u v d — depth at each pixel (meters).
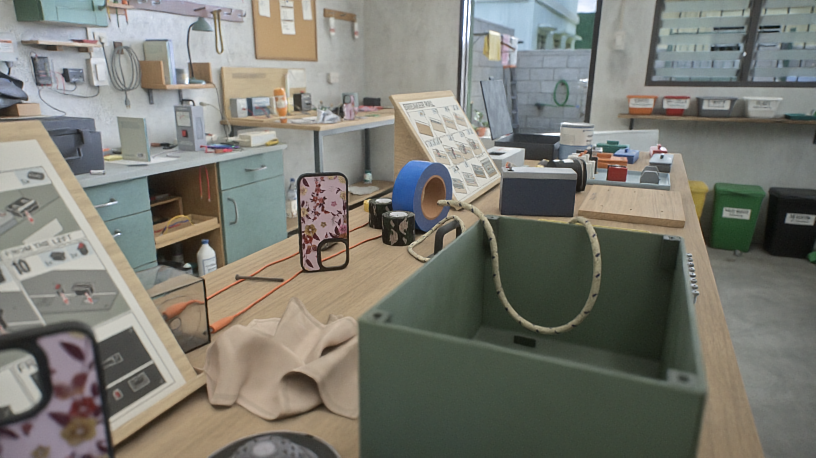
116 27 2.576
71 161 2.036
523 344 0.603
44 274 0.456
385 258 0.890
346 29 4.416
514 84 9.391
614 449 0.301
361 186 4.632
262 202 2.954
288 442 0.411
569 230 0.578
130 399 0.462
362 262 0.870
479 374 0.323
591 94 4.077
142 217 2.260
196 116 2.661
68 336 0.316
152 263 2.334
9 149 0.483
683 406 0.280
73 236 0.490
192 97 3.036
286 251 0.918
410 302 0.427
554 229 0.584
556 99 9.247
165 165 2.299
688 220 1.143
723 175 3.869
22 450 0.318
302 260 0.814
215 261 2.724
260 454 0.393
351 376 0.524
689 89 3.822
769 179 3.768
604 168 1.747
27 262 0.450
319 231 0.811
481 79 7.974
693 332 0.340
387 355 0.347
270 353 0.526
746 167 3.803
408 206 0.983
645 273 0.558
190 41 2.980
